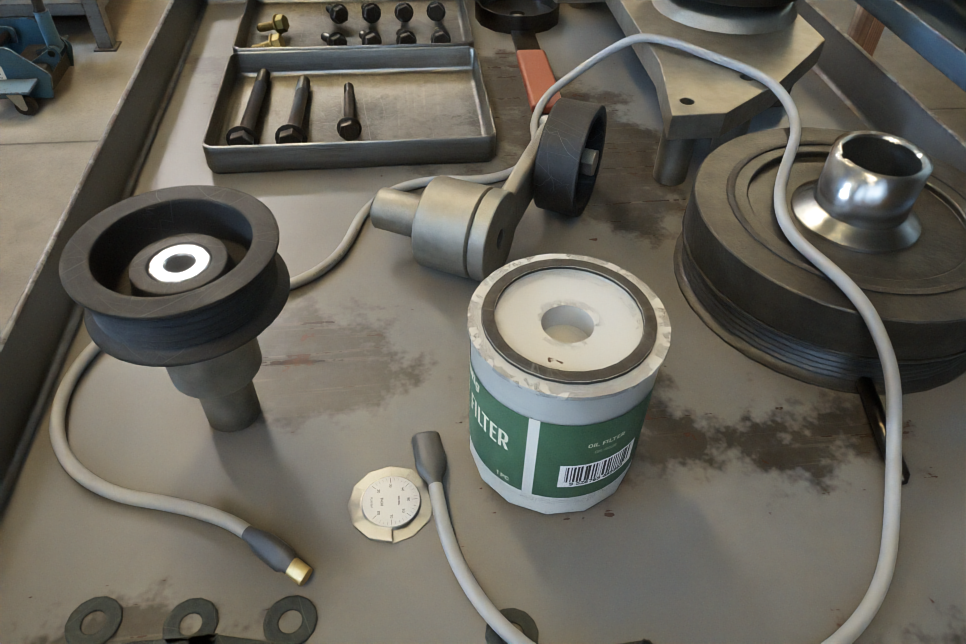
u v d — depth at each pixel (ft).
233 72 1.893
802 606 0.942
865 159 1.283
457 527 1.011
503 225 1.327
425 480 1.036
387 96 1.876
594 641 0.903
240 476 1.061
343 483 1.057
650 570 0.972
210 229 0.999
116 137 1.531
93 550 0.973
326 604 0.928
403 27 2.185
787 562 0.985
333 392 1.178
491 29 2.200
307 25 2.178
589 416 0.856
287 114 1.798
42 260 1.199
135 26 8.475
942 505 1.055
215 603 0.926
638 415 0.917
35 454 1.079
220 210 0.974
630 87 1.958
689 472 1.085
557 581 0.958
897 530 1.000
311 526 1.006
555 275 0.976
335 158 1.615
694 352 1.261
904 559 0.992
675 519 1.028
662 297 1.360
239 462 1.078
